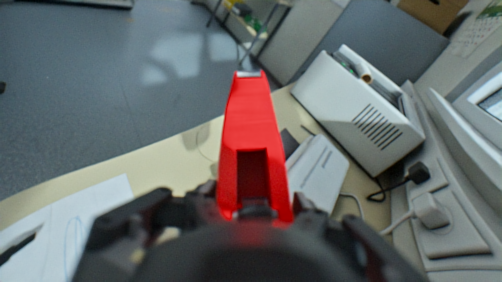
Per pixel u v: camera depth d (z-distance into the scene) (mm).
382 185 429
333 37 1292
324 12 1795
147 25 1908
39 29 1165
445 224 217
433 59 884
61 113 839
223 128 157
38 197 168
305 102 590
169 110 1210
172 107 1242
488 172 221
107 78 1169
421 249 224
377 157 432
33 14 1234
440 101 457
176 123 1153
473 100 460
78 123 849
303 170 303
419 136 374
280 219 107
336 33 1279
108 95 1074
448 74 637
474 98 459
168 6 2506
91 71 1145
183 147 315
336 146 500
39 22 1211
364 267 70
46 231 154
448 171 276
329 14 1761
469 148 265
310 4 1897
